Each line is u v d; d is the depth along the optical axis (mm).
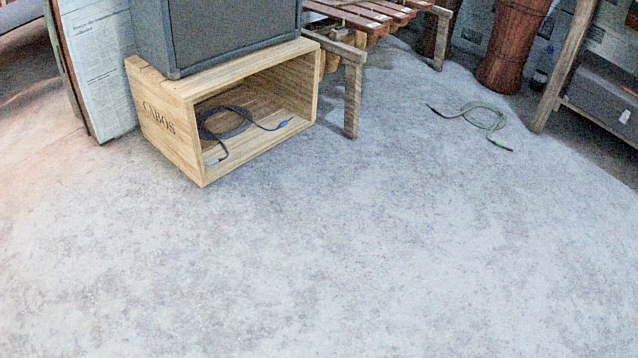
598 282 695
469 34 1509
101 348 556
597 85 873
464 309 664
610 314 627
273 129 1009
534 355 579
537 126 1103
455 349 601
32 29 1811
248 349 594
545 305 661
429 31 1397
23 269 648
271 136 999
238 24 747
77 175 873
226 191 865
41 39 1649
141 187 858
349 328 635
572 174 980
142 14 666
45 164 897
